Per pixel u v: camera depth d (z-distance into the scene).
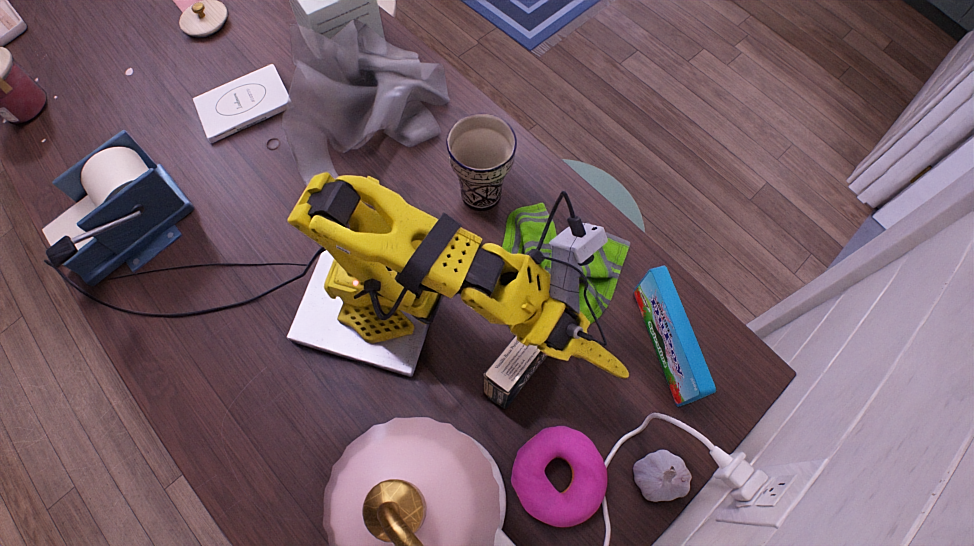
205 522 1.403
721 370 0.641
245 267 0.687
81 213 0.648
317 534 0.571
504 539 0.545
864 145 1.877
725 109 1.923
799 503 0.379
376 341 0.624
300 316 0.641
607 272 0.672
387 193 0.448
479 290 0.444
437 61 0.813
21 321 1.607
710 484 0.582
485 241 0.702
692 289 0.679
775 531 0.380
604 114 1.905
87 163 0.625
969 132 1.360
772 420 0.583
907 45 2.081
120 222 0.625
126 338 0.650
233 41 0.831
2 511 1.391
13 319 1.609
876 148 1.726
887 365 0.436
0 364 1.553
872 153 1.735
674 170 1.822
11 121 0.758
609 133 1.875
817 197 1.790
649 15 2.093
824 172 1.829
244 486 0.589
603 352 0.486
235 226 0.708
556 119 1.895
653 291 0.613
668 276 0.602
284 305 0.668
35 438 1.473
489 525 0.373
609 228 0.710
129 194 0.619
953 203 0.543
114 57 0.823
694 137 1.874
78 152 0.754
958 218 0.547
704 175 1.816
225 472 0.594
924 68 2.035
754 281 1.673
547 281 0.489
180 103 0.785
